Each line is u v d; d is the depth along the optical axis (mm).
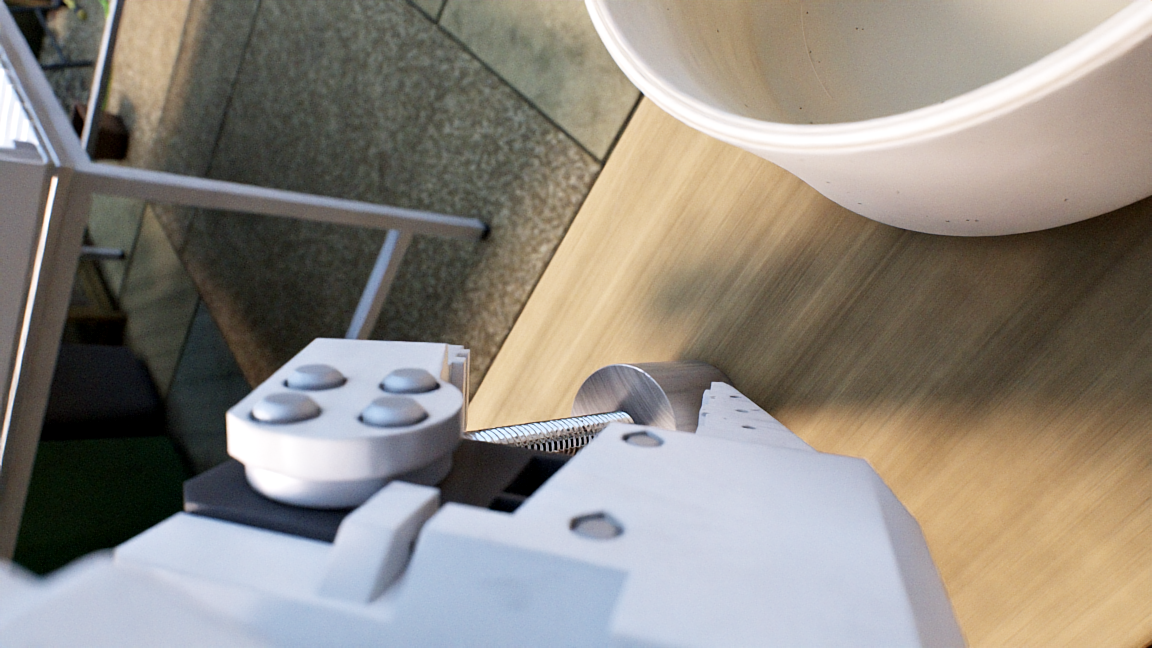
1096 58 60
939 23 123
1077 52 60
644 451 74
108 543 2178
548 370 193
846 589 51
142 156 2810
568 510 60
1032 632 121
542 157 1427
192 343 2508
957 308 129
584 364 185
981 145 72
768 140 78
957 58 121
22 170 911
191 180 1088
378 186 1788
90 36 3210
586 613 50
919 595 54
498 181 1509
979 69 118
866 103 127
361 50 1835
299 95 2035
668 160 168
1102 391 115
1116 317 114
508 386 203
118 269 2985
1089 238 116
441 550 55
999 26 118
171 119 2625
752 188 154
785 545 56
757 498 64
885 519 62
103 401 2511
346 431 65
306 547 62
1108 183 92
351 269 1866
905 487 134
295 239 2051
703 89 99
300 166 2032
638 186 174
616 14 94
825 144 74
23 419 1135
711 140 161
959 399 128
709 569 52
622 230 177
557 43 1401
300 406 67
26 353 1063
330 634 52
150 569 58
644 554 54
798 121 126
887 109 125
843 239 142
